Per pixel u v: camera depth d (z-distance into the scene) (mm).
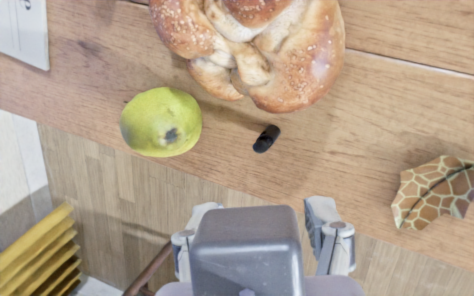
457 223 381
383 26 332
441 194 372
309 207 203
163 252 1683
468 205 358
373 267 1418
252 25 305
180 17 324
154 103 390
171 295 119
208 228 104
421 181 375
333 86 371
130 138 393
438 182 369
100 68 470
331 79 327
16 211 1852
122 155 1670
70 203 1955
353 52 351
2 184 1747
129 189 1744
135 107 392
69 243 1931
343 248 165
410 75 341
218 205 217
